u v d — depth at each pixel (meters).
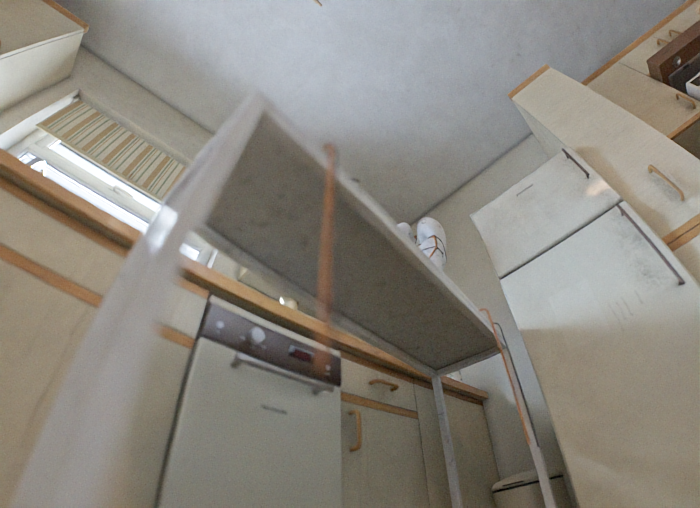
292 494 0.620
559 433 0.732
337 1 1.568
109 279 0.613
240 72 1.826
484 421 1.455
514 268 1.124
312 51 1.771
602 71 1.515
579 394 0.746
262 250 0.711
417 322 0.948
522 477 0.874
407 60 1.832
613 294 0.799
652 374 0.625
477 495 1.085
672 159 0.833
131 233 0.671
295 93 1.958
